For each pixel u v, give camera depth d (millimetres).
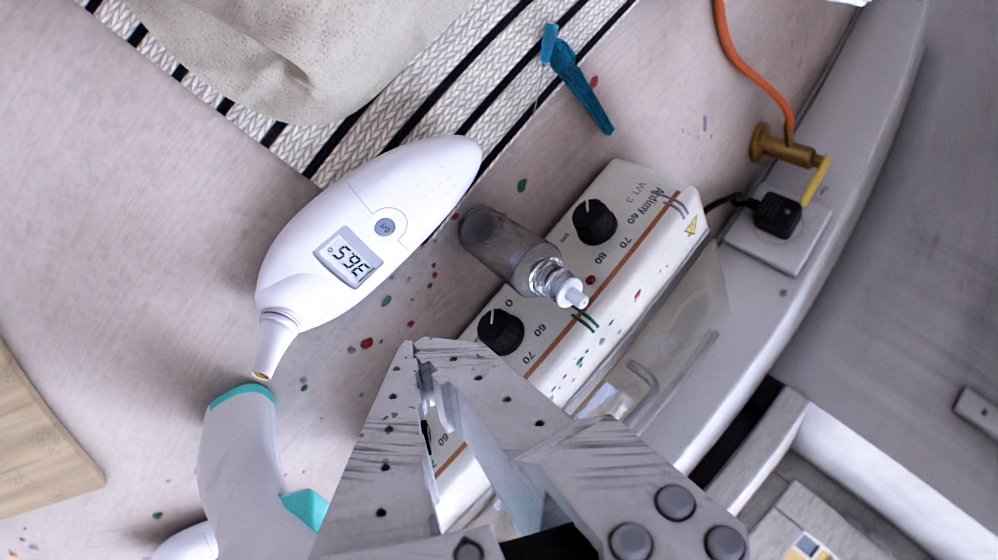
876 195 398
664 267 216
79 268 119
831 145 354
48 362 120
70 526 145
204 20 109
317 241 154
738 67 285
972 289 281
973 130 330
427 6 143
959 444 234
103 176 114
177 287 149
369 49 121
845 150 341
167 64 110
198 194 140
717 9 243
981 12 354
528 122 208
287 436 214
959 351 270
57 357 122
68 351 125
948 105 365
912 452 264
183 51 110
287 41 100
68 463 130
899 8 360
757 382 361
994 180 293
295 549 111
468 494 211
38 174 96
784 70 343
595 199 216
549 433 77
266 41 100
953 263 305
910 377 296
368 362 225
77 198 110
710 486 359
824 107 378
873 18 381
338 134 160
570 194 253
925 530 307
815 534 463
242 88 129
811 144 369
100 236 121
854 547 416
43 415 117
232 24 99
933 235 332
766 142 350
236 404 172
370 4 109
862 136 334
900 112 369
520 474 69
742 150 353
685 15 238
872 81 350
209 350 168
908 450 267
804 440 473
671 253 214
